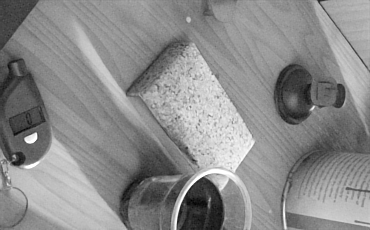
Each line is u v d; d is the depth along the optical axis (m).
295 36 0.597
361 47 0.659
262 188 0.570
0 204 0.400
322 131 0.630
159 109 0.450
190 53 0.468
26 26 0.409
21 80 0.391
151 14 0.479
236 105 0.545
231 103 0.499
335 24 0.645
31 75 0.398
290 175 0.592
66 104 0.431
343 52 0.651
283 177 0.590
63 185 0.430
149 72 0.467
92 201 0.447
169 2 0.491
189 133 0.469
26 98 0.394
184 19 0.502
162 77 0.451
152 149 0.483
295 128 0.600
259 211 0.568
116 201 0.461
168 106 0.455
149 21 0.478
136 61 0.470
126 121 0.465
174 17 0.495
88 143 0.443
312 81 0.537
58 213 0.428
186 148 0.469
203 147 0.479
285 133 0.590
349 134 0.662
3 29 0.386
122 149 0.463
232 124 0.500
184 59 0.464
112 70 0.456
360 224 0.522
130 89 0.462
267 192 0.575
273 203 0.581
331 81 0.534
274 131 0.580
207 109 0.481
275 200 0.583
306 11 0.608
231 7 0.519
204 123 0.479
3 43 0.387
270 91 0.575
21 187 0.409
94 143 0.447
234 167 0.503
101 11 0.448
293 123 0.594
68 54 0.431
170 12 0.492
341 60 0.649
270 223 0.579
